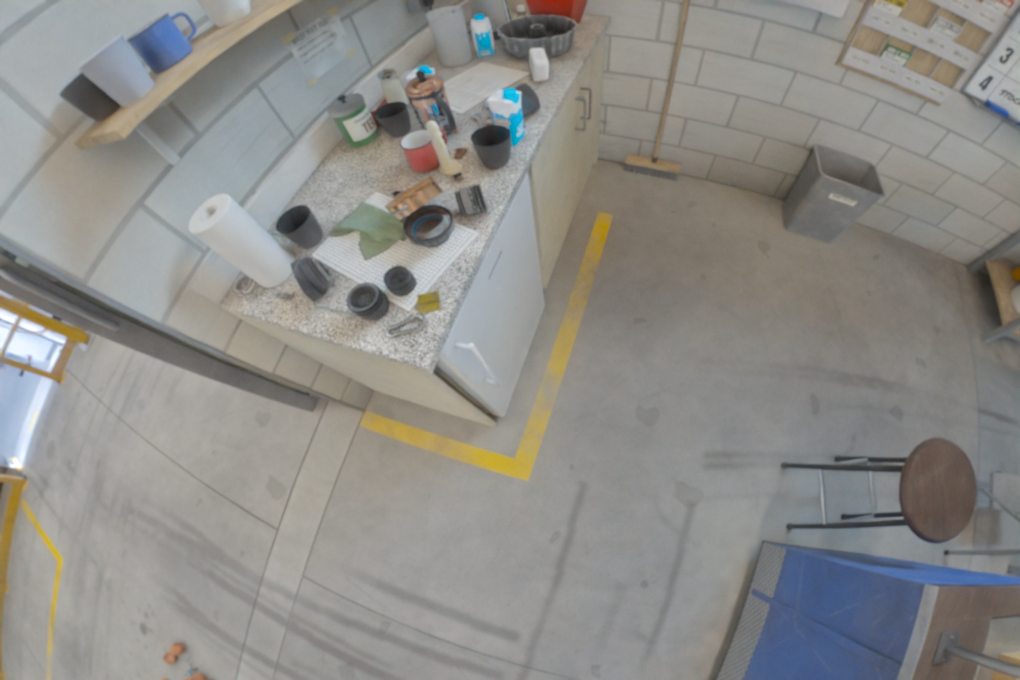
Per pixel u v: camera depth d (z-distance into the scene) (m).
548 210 1.247
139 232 0.519
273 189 0.793
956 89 0.835
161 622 1.149
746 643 0.911
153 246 0.558
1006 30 0.506
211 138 0.595
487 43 1.030
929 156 1.169
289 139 0.796
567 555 1.268
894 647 0.426
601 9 1.176
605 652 1.102
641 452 1.399
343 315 0.698
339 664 1.112
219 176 0.653
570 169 1.395
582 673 1.073
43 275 0.455
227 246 0.591
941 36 0.681
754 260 1.694
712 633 1.089
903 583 0.497
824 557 0.826
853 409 1.368
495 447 1.452
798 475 1.294
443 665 1.112
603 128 1.811
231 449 1.514
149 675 1.007
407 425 1.511
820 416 1.376
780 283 1.635
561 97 0.931
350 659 1.122
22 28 0.164
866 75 1.001
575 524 1.313
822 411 1.383
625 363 1.545
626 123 1.735
